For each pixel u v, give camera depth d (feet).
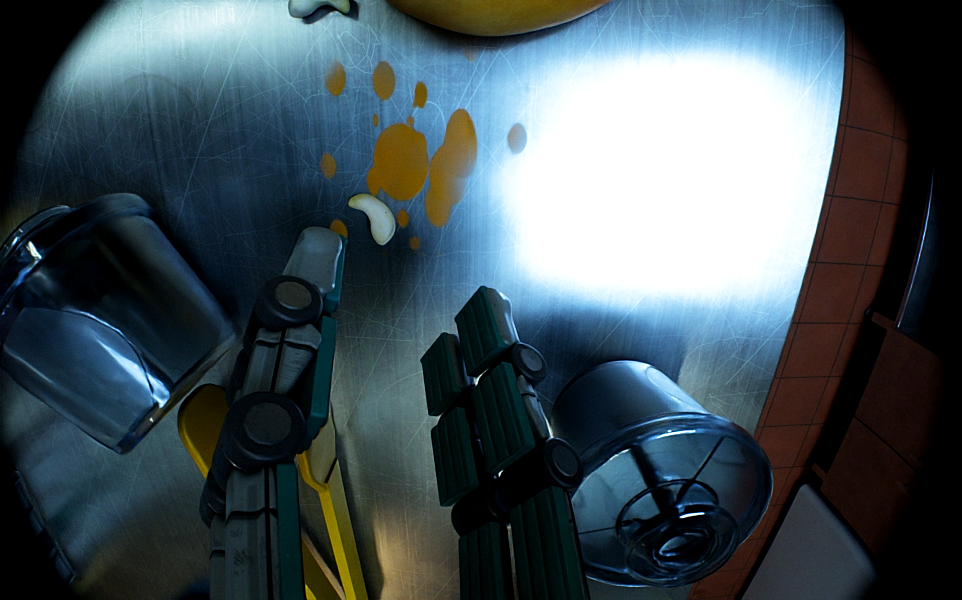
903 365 3.425
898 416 3.443
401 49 0.604
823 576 4.173
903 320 3.539
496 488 0.423
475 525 0.422
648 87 0.624
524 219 0.704
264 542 0.210
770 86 0.617
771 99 0.625
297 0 0.543
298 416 0.263
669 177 0.677
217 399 0.796
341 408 0.847
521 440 0.368
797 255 0.727
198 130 0.641
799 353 4.217
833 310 4.026
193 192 0.680
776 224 0.706
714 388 0.835
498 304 0.475
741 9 0.574
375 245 0.719
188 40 0.587
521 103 0.635
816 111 0.629
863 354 4.235
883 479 3.538
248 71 0.610
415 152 0.660
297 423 0.260
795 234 0.712
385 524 0.975
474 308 0.491
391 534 0.989
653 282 0.747
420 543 1.001
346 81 0.620
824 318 4.061
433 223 0.703
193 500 0.954
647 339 0.791
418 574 1.048
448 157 0.665
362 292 0.752
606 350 0.800
